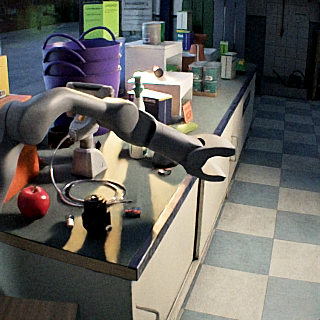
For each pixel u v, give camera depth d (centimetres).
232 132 205.0
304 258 167.9
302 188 234.3
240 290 149.6
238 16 301.9
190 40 266.3
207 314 137.2
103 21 168.3
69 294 83.1
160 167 116.7
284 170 259.6
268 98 452.9
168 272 116.6
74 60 126.2
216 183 171.8
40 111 58.6
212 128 152.6
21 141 57.8
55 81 130.4
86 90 105.0
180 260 131.6
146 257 77.9
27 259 83.4
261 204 216.0
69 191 100.9
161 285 110.4
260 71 520.4
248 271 160.9
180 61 223.0
